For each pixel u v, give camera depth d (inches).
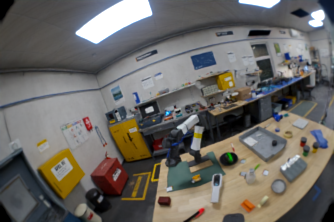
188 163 34.70
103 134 97.04
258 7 44.10
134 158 105.36
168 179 31.45
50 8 11.71
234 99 95.72
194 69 101.32
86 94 87.03
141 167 95.60
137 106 113.87
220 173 25.90
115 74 106.35
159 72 104.04
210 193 21.26
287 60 77.62
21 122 22.12
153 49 98.34
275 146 22.45
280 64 87.36
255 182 17.35
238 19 73.35
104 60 92.78
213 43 92.72
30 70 27.31
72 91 67.73
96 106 98.40
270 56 89.66
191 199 21.67
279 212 6.91
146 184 71.58
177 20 68.68
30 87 29.95
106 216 44.67
